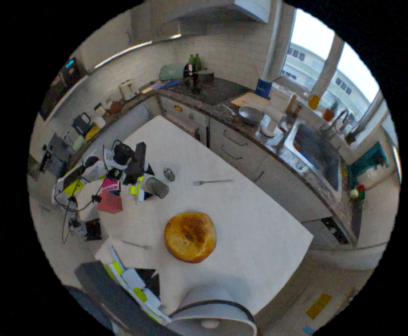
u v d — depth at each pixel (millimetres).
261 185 800
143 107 795
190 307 144
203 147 604
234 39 435
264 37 305
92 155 207
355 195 322
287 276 314
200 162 562
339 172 444
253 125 540
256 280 323
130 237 382
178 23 243
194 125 777
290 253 370
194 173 535
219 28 366
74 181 144
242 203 480
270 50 403
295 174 447
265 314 546
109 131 650
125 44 225
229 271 350
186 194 490
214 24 332
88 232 283
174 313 115
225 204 476
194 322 164
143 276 121
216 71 833
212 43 550
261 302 257
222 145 779
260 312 583
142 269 133
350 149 411
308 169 438
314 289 453
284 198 689
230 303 179
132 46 298
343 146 467
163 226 423
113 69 440
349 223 293
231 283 322
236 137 636
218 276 339
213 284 320
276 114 384
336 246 434
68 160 412
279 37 278
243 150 677
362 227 239
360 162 325
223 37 451
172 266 348
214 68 812
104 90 537
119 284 73
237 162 821
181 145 607
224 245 401
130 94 675
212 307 157
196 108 616
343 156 506
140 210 444
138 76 746
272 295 271
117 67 459
